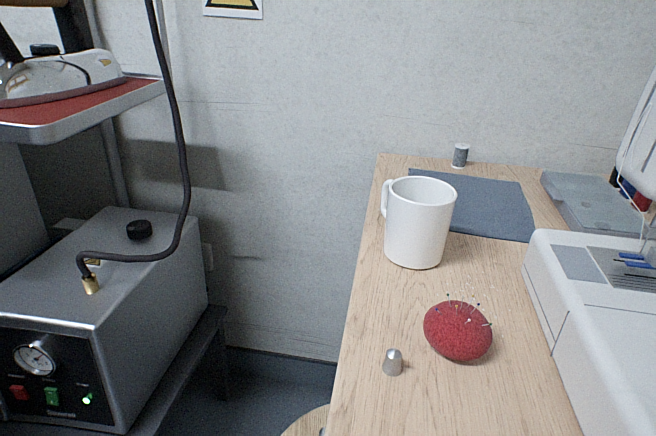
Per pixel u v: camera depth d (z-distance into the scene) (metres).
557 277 0.409
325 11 0.798
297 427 0.677
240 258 1.105
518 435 0.340
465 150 0.806
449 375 0.389
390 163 0.833
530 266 0.478
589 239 0.463
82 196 1.092
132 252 0.825
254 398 1.241
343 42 0.818
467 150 0.809
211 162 0.986
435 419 0.349
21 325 0.671
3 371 0.727
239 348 1.256
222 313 1.079
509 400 0.369
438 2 0.762
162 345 0.868
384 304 0.468
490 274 0.527
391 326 0.439
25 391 0.738
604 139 0.825
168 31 0.862
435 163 0.843
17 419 0.793
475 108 0.836
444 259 0.550
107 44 0.895
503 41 0.774
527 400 0.370
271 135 0.930
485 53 0.788
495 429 0.344
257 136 0.937
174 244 0.732
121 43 0.889
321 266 1.076
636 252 0.442
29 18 0.897
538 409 0.362
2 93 0.577
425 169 0.814
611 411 0.295
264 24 0.826
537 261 0.459
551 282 0.416
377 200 0.690
